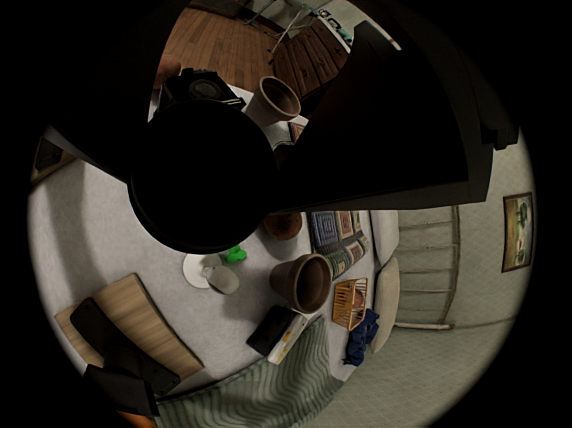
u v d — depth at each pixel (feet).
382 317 2.368
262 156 0.221
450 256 2.433
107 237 0.461
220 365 0.714
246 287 0.953
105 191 0.463
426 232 2.949
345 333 1.813
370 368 2.210
